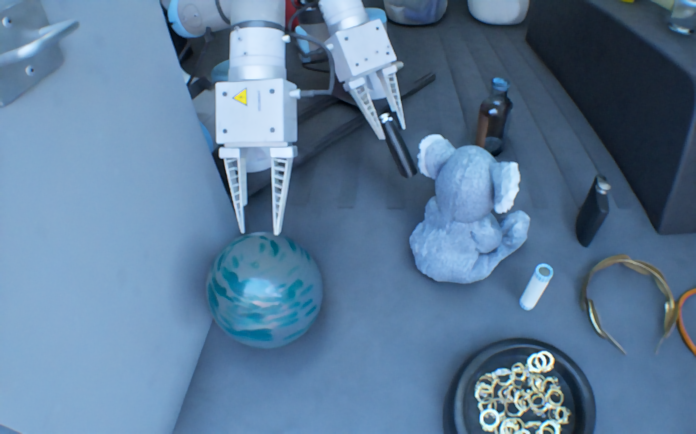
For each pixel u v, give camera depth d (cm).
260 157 72.3
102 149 30.1
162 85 39.0
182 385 40.7
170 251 40.8
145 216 36.4
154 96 37.7
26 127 21.8
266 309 37.3
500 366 37.7
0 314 18.7
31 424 19.1
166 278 39.7
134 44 33.6
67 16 24.6
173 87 41.2
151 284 36.8
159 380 36.2
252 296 37.3
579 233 52.3
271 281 38.1
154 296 37.1
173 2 41.9
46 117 23.6
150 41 36.2
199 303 46.7
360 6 50.7
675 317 36.3
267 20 37.1
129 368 31.6
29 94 21.9
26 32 20.6
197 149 47.3
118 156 32.3
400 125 56.5
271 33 37.5
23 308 20.7
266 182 72.5
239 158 40.6
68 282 25.4
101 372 27.7
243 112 38.1
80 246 27.1
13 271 20.3
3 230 19.7
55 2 23.2
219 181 53.6
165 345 38.3
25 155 21.8
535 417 32.1
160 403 35.7
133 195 34.5
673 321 36.4
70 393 23.6
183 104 43.6
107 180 30.8
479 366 36.4
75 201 26.8
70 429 22.7
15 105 20.7
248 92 37.8
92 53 28.0
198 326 46.0
